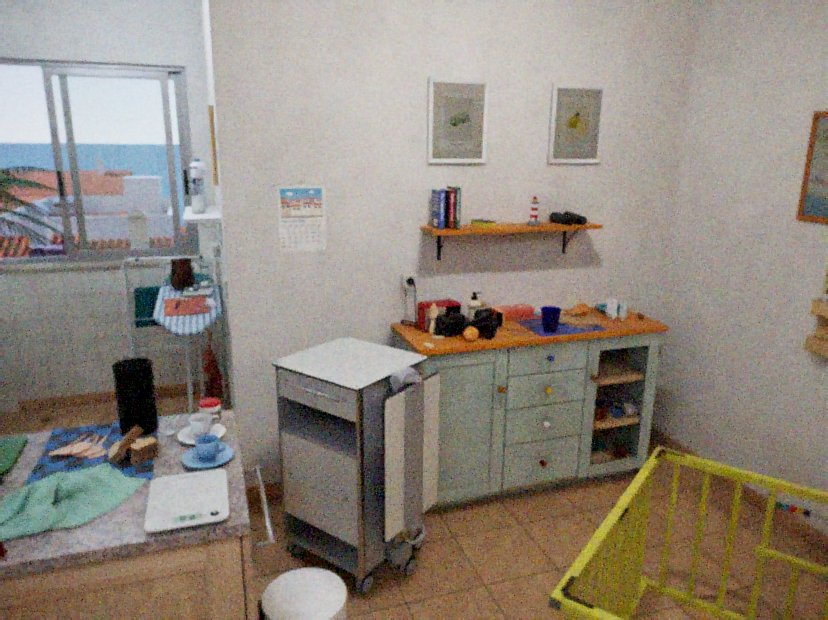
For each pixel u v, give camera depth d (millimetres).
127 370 1647
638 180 3309
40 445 1660
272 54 2589
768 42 2795
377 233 2923
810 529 2761
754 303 2969
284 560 2615
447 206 2854
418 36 2760
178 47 3807
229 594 1379
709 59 3121
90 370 4102
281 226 2770
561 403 2986
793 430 2817
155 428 1734
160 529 1278
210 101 3310
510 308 3122
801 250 2714
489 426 2894
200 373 3404
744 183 2974
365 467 2288
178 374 4291
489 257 3141
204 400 1806
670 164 3348
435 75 2827
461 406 2819
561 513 2970
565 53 3000
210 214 3088
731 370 3131
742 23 2919
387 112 2799
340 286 2930
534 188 3126
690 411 3424
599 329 2965
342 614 1859
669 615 2331
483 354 2781
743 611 2355
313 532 2615
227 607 1386
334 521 2402
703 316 3283
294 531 2621
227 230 2705
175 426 1779
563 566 2596
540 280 3269
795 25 2664
